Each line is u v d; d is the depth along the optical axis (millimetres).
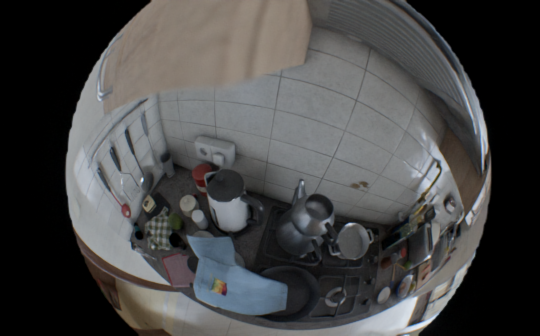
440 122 174
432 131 224
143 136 406
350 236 529
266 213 619
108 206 179
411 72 128
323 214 441
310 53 249
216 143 487
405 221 506
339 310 313
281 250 511
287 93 346
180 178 651
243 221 499
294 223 380
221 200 383
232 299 274
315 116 373
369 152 395
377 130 337
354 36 149
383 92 253
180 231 473
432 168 307
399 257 445
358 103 307
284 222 454
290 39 89
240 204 435
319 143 428
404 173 391
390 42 74
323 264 468
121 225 260
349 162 443
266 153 504
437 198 365
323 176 512
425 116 214
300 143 445
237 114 422
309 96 337
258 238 537
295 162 501
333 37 193
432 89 88
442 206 383
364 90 275
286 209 640
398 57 111
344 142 401
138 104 277
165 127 524
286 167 526
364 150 397
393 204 514
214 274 317
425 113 207
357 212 609
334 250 526
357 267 452
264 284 337
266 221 594
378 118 312
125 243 259
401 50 71
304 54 224
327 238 360
